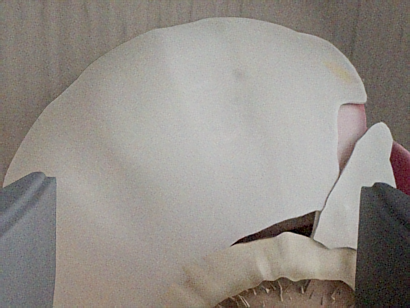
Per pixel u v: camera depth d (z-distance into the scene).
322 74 0.140
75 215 0.137
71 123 0.142
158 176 0.134
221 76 0.138
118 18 0.193
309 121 0.135
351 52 0.203
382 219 0.107
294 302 0.135
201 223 0.133
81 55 0.196
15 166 0.149
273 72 0.138
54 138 0.143
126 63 0.143
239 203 0.133
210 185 0.133
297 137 0.134
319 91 0.138
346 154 0.137
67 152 0.140
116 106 0.138
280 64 0.139
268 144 0.133
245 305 0.135
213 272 0.134
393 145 0.158
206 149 0.133
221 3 0.194
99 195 0.136
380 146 0.137
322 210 0.134
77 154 0.139
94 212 0.136
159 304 0.136
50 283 0.123
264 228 0.133
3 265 0.098
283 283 0.135
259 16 0.196
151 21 0.194
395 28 0.202
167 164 0.134
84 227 0.137
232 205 0.133
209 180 0.133
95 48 0.195
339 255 0.135
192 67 0.139
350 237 0.134
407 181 0.151
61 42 0.194
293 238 0.133
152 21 0.194
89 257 0.137
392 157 0.156
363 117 0.141
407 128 0.214
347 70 0.145
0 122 0.201
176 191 0.134
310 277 0.133
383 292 0.106
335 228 0.134
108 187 0.136
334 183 0.135
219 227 0.133
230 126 0.134
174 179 0.134
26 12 0.190
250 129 0.134
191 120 0.135
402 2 0.199
